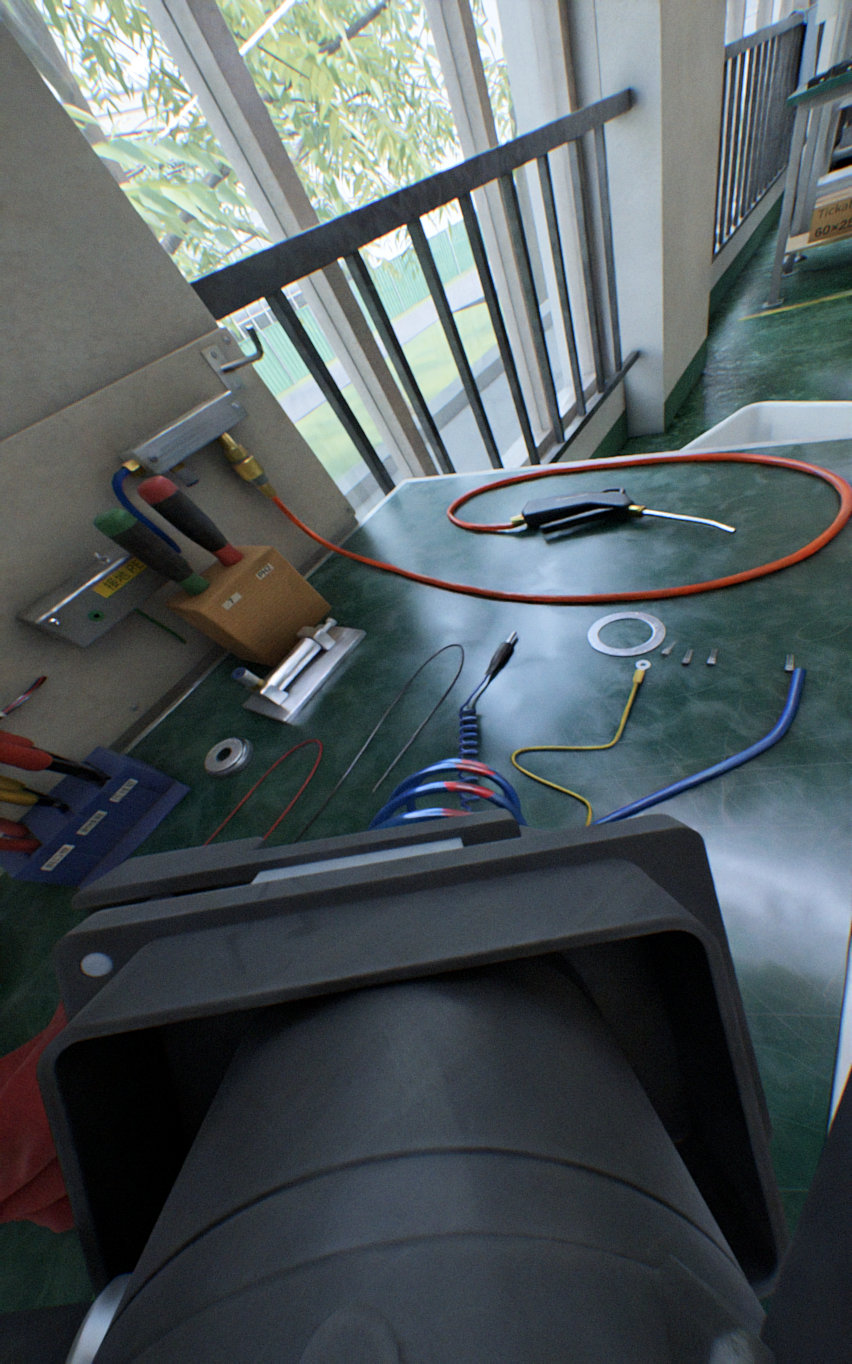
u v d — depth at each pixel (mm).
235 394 503
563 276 1182
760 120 2350
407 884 74
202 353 468
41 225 367
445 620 452
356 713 405
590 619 385
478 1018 51
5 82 336
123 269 413
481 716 355
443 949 58
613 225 1449
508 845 79
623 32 1132
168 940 71
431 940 60
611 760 294
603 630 372
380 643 463
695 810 257
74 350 400
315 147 2599
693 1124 76
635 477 509
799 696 276
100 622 406
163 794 415
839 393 1715
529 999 56
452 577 499
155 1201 63
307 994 55
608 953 75
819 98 1879
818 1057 181
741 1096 58
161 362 443
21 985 332
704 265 1856
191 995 56
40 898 385
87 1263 54
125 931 72
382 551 596
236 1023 72
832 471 406
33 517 395
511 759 317
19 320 369
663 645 341
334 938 64
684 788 263
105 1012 56
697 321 1968
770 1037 189
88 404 407
